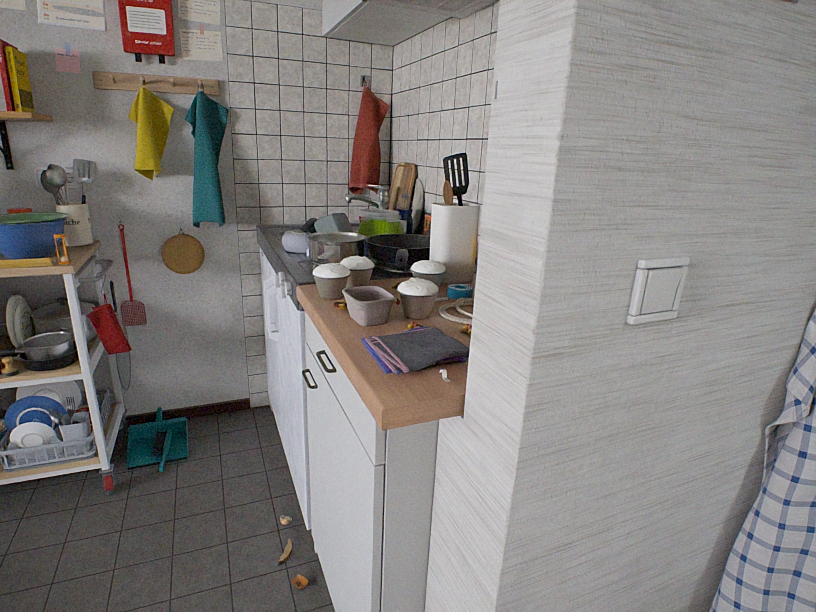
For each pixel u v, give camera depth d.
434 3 1.357
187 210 1.921
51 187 1.644
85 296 1.868
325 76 1.969
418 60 1.825
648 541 0.754
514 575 0.640
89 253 1.637
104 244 1.840
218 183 1.849
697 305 0.615
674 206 0.543
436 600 0.836
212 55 1.787
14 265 1.379
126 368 1.876
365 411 0.765
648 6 0.447
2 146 1.615
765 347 0.715
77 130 1.693
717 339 0.657
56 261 1.470
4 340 1.731
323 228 1.532
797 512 0.760
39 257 1.488
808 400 0.722
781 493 0.767
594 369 0.573
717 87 0.514
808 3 0.531
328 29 1.816
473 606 0.703
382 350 0.784
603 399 0.597
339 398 0.927
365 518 0.821
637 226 0.529
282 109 1.944
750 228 0.611
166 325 2.025
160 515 1.596
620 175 0.497
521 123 0.504
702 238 0.579
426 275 1.123
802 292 0.711
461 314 1.020
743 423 0.759
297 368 1.321
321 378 1.071
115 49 1.663
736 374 0.705
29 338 1.556
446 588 0.791
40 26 1.559
